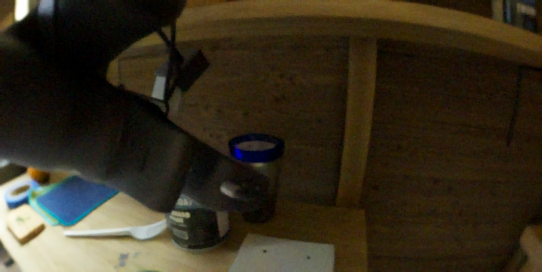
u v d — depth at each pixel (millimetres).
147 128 169
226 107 511
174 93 226
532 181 335
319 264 301
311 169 499
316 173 499
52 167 130
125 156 168
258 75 469
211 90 509
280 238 357
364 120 392
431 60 361
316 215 437
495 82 324
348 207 452
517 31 126
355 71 372
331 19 198
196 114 539
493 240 408
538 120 300
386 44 380
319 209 454
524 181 347
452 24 150
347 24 223
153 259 321
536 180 330
